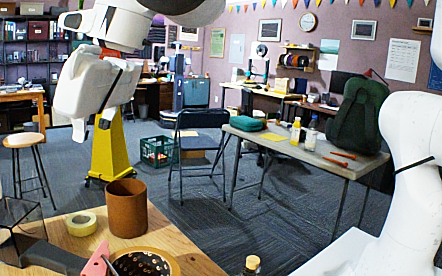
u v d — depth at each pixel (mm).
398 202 404
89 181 2384
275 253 1755
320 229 2052
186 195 2450
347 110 1498
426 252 369
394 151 415
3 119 3530
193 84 5601
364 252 484
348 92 1533
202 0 266
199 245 1787
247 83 4331
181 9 260
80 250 399
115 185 475
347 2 3336
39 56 3681
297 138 1623
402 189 395
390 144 426
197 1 258
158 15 5077
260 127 1867
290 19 4124
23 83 3523
